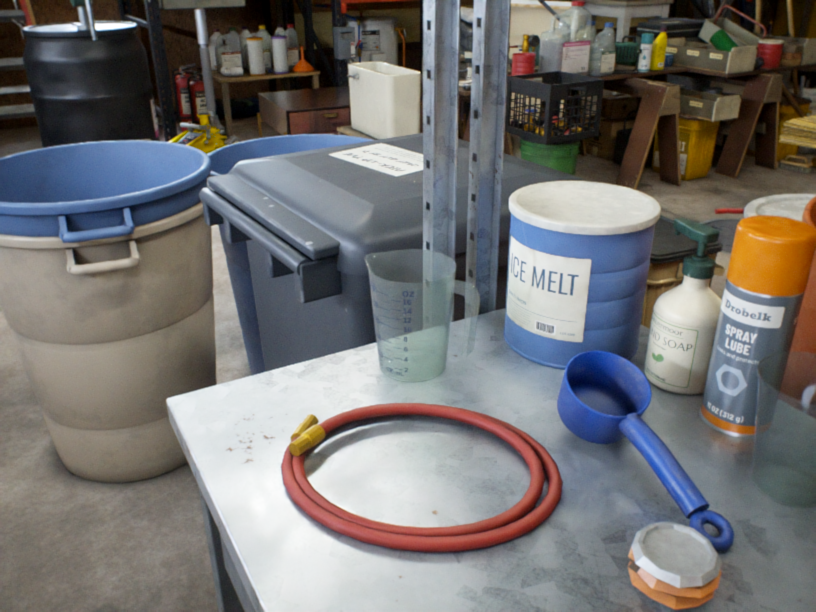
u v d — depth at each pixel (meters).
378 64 3.854
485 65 0.815
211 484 0.635
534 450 0.663
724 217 3.667
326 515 0.585
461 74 4.011
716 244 1.685
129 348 1.678
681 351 0.734
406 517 0.596
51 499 1.808
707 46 4.352
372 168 1.301
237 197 1.246
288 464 0.642
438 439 0.691
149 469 1.860
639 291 0.791
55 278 1.556
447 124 0.819
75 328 1.620
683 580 0.498
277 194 1.230
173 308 1.711
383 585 0.533
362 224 1.063
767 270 0.619
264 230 1.144
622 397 0.707
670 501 0.611
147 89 3.685
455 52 0.780
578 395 0.716
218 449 0.680
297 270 1.035
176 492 1.828
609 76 3.989
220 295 2.876
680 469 0.596
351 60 5.856
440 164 0.835
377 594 0.525
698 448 0.676
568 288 0.763
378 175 1.263
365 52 5.799
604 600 0.519
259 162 1.371
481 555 0.558
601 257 0.744
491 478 0.640
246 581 0.553
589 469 0.650
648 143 3.905
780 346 0.648
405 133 3.581
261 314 1.476
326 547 0.567
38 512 1.767
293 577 0.540
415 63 7.254
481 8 0.794
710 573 0.504
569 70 3.890
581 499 0.614
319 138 2.332
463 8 5.566
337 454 0.672
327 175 1.265
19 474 1.896
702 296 0.726
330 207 1.134
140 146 1.960
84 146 1.940
